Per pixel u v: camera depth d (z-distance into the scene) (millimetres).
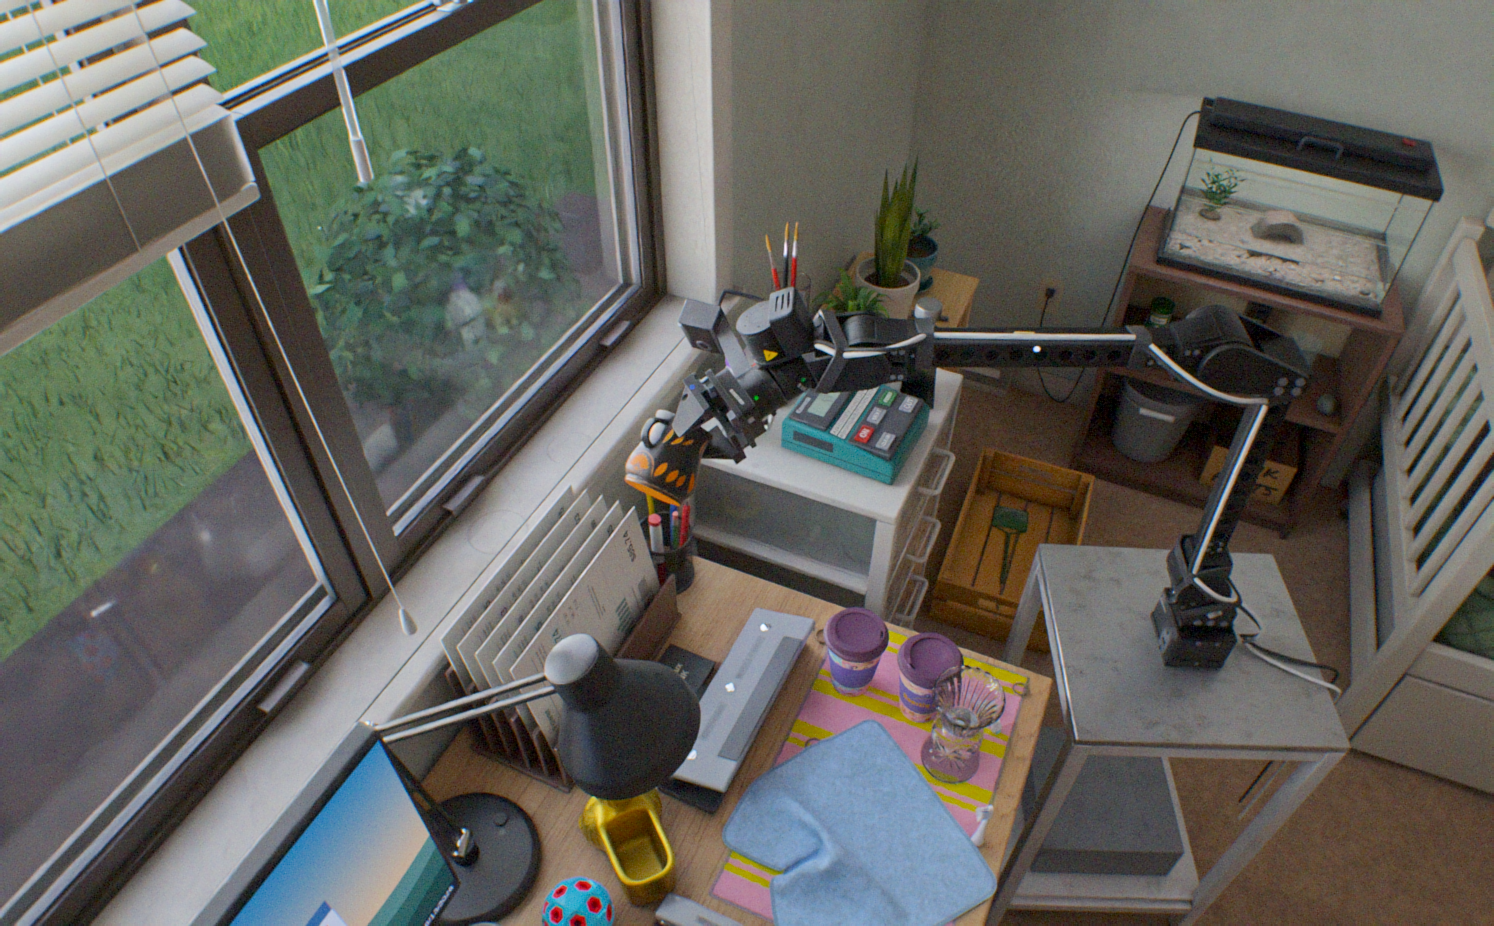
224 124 702
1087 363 1042
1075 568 1498
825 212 2083
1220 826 1927
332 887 759
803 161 1855
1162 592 1393
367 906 818
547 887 1082
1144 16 2157
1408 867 1858
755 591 1412
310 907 738
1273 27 2059
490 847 1094
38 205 594
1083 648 1386
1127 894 1675
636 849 1114
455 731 1250
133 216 656
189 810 947
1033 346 1030
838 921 1060
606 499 1481
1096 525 2553
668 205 1543
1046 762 1759
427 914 926
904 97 2412
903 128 2494
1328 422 2270
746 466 1439
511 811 1131
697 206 1522
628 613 1251
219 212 721
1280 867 1861
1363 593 2230
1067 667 1361
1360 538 2373
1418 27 1940
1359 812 1949
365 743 756
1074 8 2209
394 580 1173
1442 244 2198
